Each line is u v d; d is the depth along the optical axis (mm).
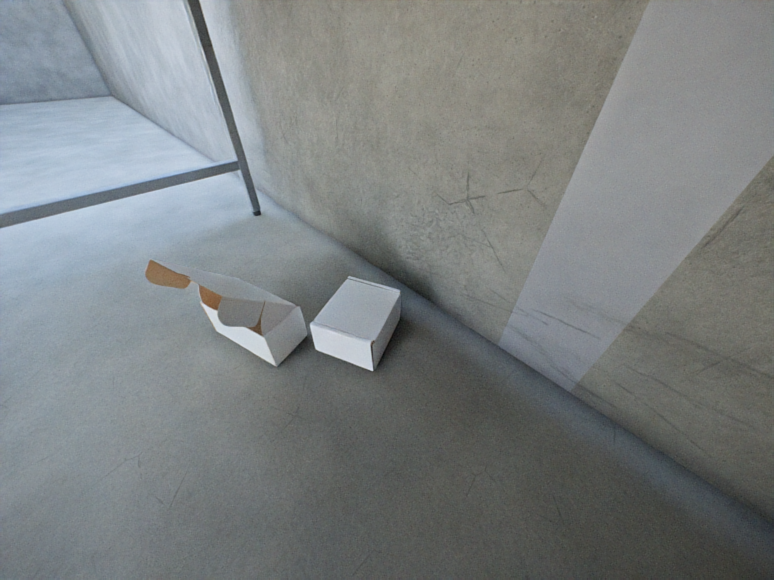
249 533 384
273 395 537
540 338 531
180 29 1154
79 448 468
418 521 392
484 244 531
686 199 311
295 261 875
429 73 463
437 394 535
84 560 365
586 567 356
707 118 277
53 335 656
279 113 870
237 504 409
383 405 520
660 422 437
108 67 3162
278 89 815
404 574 353
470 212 523
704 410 387
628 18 285
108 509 406
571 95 344
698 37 260
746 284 306
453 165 505
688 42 265
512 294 534
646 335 399
